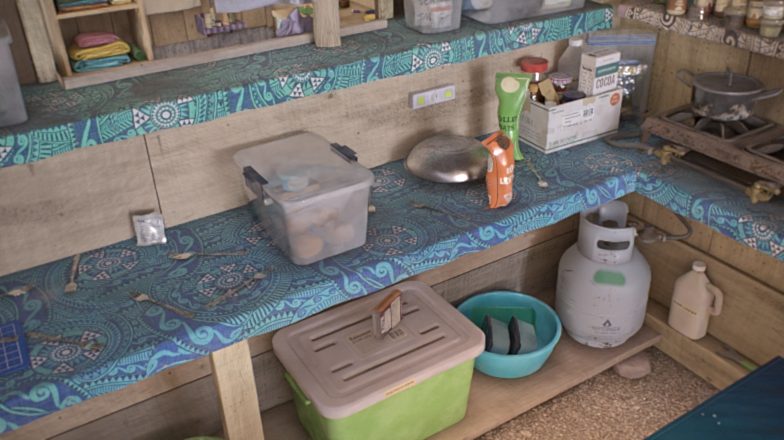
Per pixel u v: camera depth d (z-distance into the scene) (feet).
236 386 5.518
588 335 8.368
